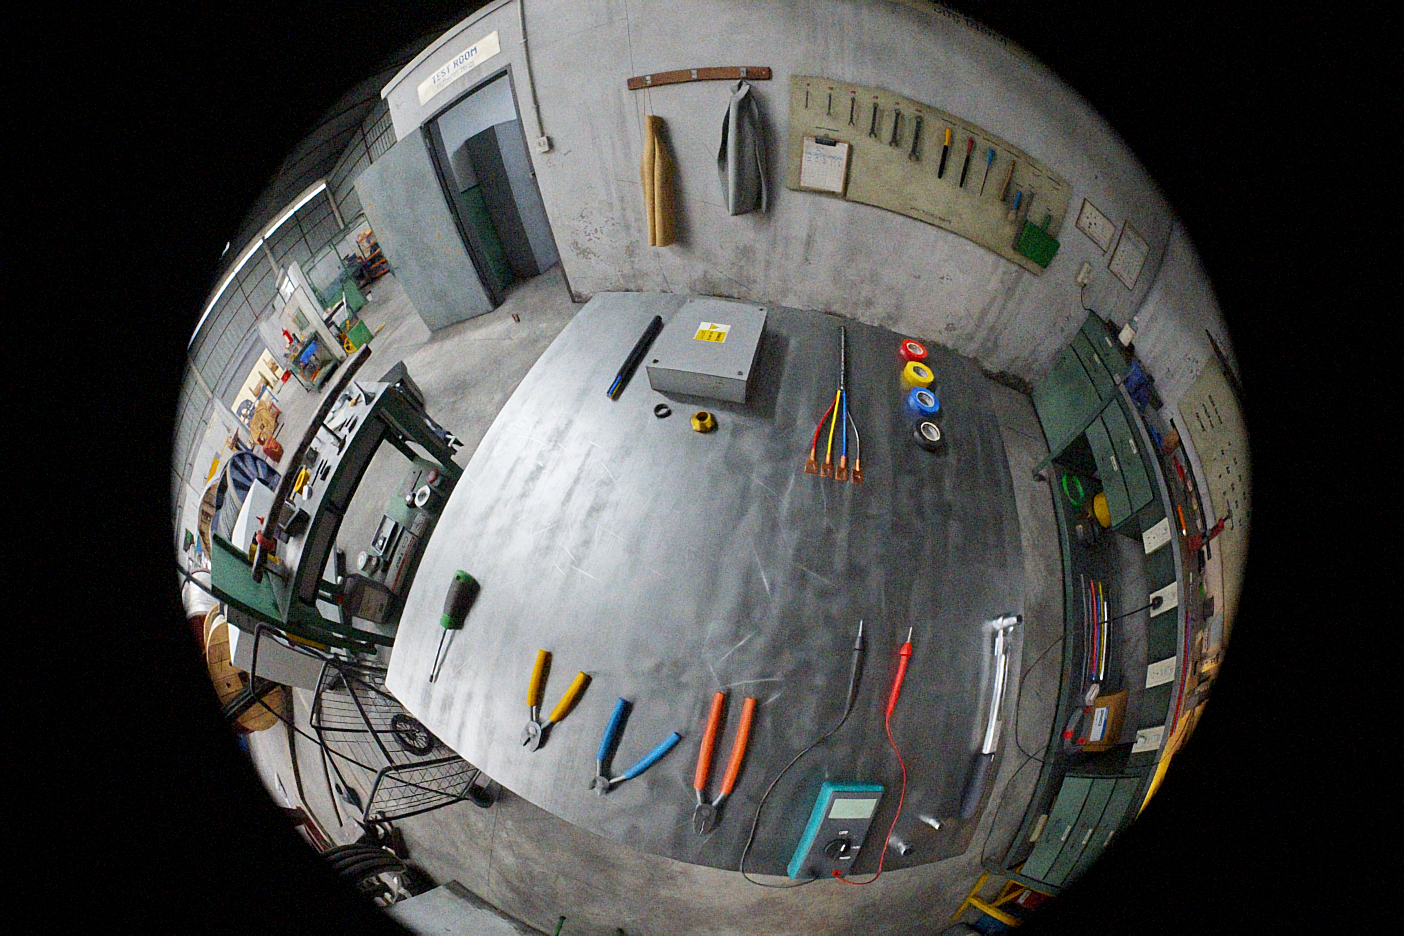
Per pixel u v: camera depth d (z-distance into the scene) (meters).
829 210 1.313
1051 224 0.693
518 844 0.666
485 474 0.544
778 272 1.764
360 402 0.774
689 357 0.570
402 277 1.802
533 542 0.479
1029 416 1.649
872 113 0.711
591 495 0.514
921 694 0.346
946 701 0.333
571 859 0.666
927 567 0.434
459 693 0.356
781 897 0.566
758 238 1.592
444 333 2.411
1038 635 1.005
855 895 0.511
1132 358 0.703
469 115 1.009
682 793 0.304
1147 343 0.592
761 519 0.485
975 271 1.249
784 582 0.440
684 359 0.568
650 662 0.394
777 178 1.227
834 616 0.413
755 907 0.540
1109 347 0.794
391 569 1.062
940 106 0.512
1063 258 0.813
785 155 1.093
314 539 0.558
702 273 1.901
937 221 1.097
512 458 0.558
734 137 0.977
